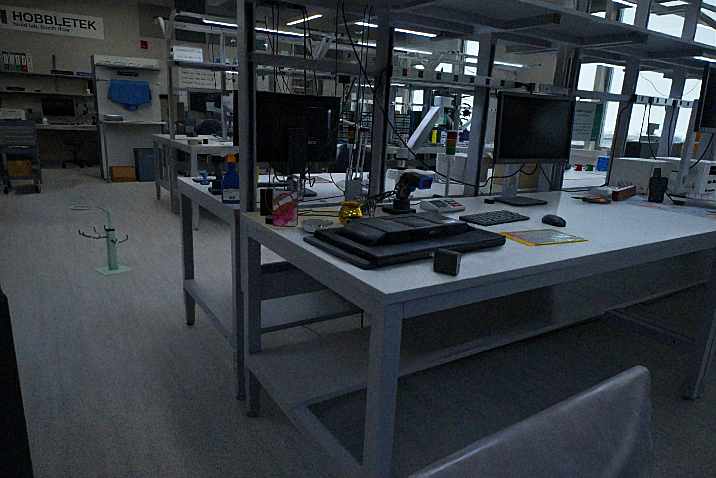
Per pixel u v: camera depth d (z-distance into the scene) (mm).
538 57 7845
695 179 2831
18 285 3168
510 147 2088
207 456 1703
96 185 7078
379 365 1084
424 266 1228
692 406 2160
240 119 1719
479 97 2285
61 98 8915
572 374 2385
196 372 2237
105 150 7191
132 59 7420
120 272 3493
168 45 5092
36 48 8544
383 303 1037
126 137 7631
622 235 1691
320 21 11244
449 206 1941
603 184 2942
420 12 1874
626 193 2471
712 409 2144
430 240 1341
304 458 1717
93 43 8978
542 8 1859
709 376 2431
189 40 9817
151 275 3474
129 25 9218
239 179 1789
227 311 2218
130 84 7355
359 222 1371
